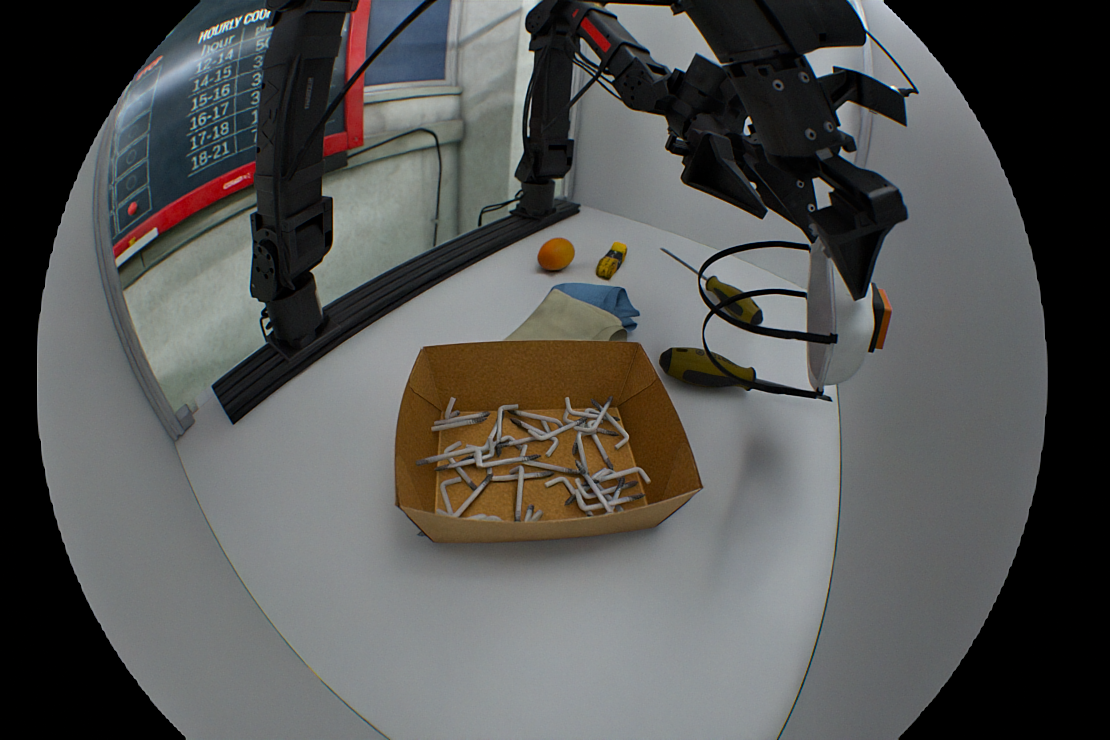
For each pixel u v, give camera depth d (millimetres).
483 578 228
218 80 393
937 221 167
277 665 114
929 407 166
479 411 337
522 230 614
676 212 707
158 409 230
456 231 1628
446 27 985
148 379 212
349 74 722
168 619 50
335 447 293
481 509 267
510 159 1299
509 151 1279
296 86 167
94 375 80
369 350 389
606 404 333
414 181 1290
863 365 332
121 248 371
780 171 213
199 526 177
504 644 195
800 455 318
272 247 260
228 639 88
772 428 344
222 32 270
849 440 310
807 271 609
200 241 675
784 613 202
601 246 632
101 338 107
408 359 382
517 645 195
